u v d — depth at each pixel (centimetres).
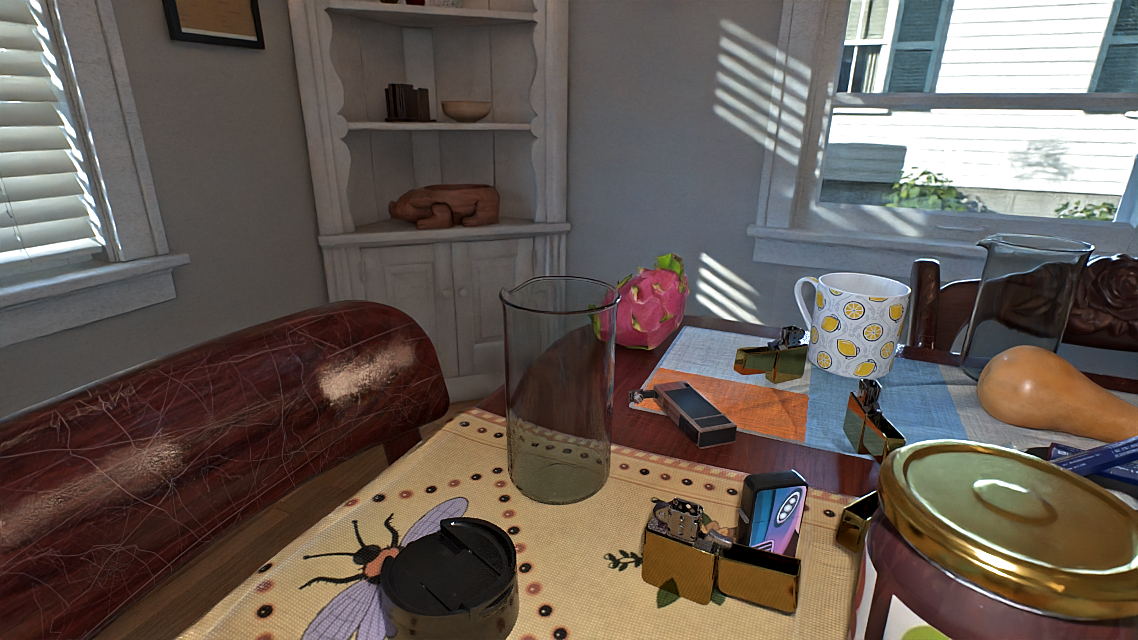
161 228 128.7
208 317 144.6
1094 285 60.7
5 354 108.5
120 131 119.1
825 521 35.7
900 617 20.8
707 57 163.4
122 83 117.5
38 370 113.6
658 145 176.6
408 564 28.9
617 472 40.2
